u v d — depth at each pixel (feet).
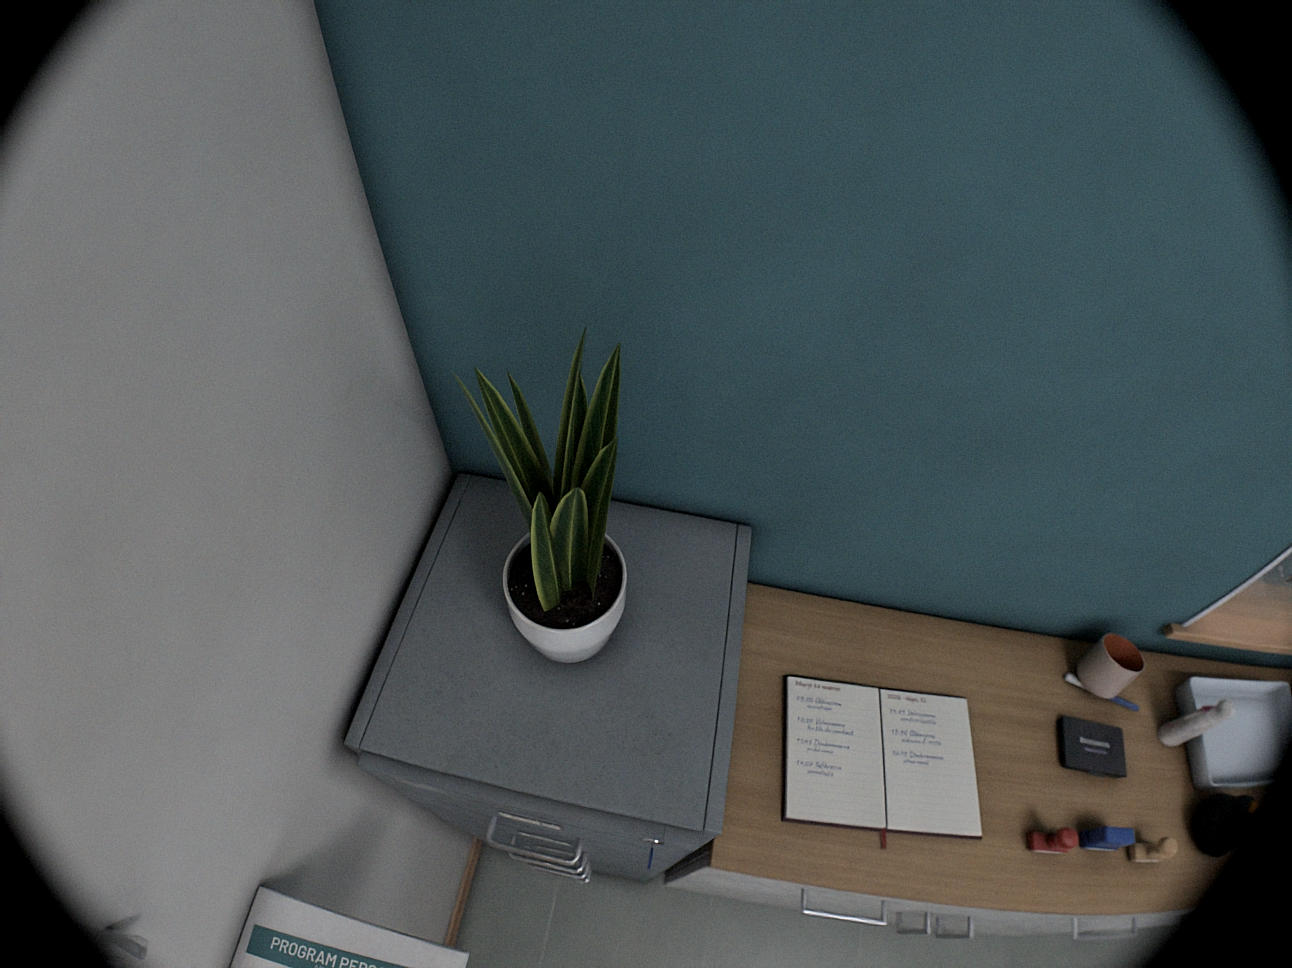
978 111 1.453
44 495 1.068
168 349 1.331
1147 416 2.068
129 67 1.045
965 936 3.136
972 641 3.365
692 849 2.351
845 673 3.246
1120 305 1.768
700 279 2.034
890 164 1.615
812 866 2.696
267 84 1.448
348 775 2.598
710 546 3.001
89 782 1.230
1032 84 1.369
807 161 1.659
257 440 1.709
